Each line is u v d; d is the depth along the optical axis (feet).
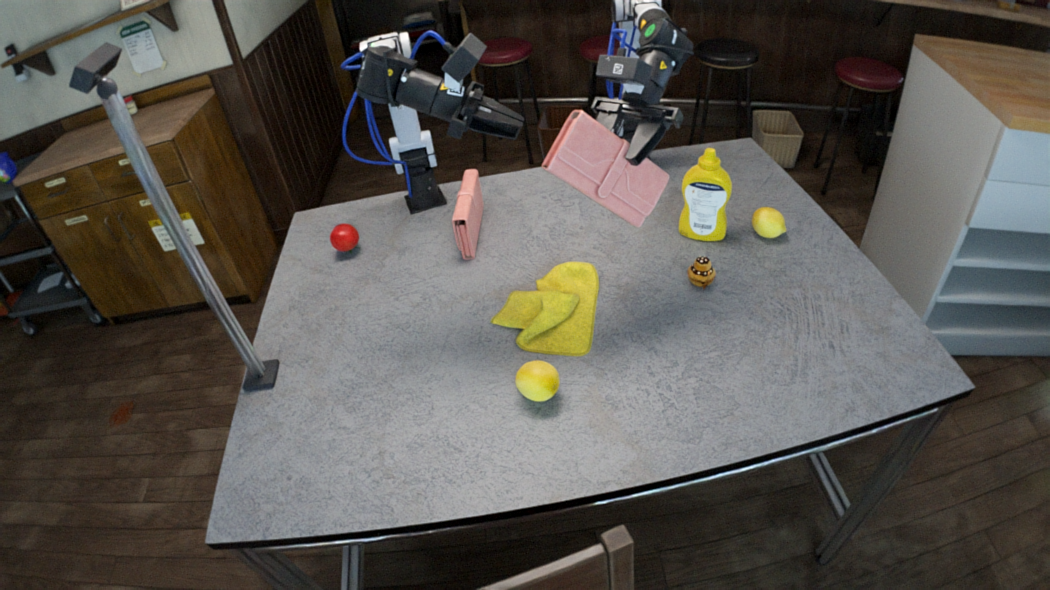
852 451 4.735
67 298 7.245
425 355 3.050
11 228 7.320
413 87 2.472
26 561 4.488
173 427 5.883
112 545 4.688
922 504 4.173
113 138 5.922
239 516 2.357
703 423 2.507
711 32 8.873
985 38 7.472
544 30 9.520
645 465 2.382
